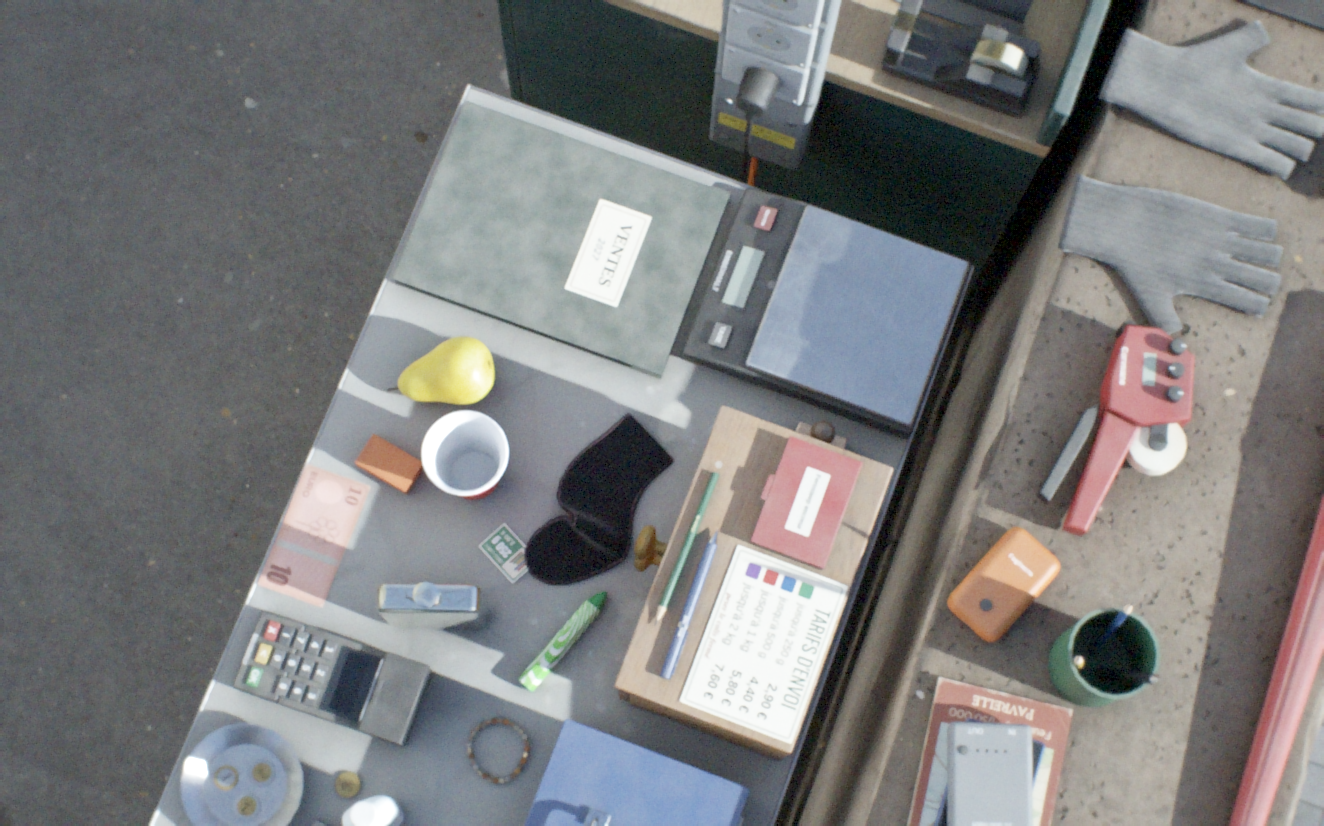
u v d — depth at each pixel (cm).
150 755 268.9
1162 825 181.5
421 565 200.4
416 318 205.9
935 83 204.0
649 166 207.8
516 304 204.3
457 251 205.5
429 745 196.5
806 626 184.3
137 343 281.4
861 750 206.1
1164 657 184.8
